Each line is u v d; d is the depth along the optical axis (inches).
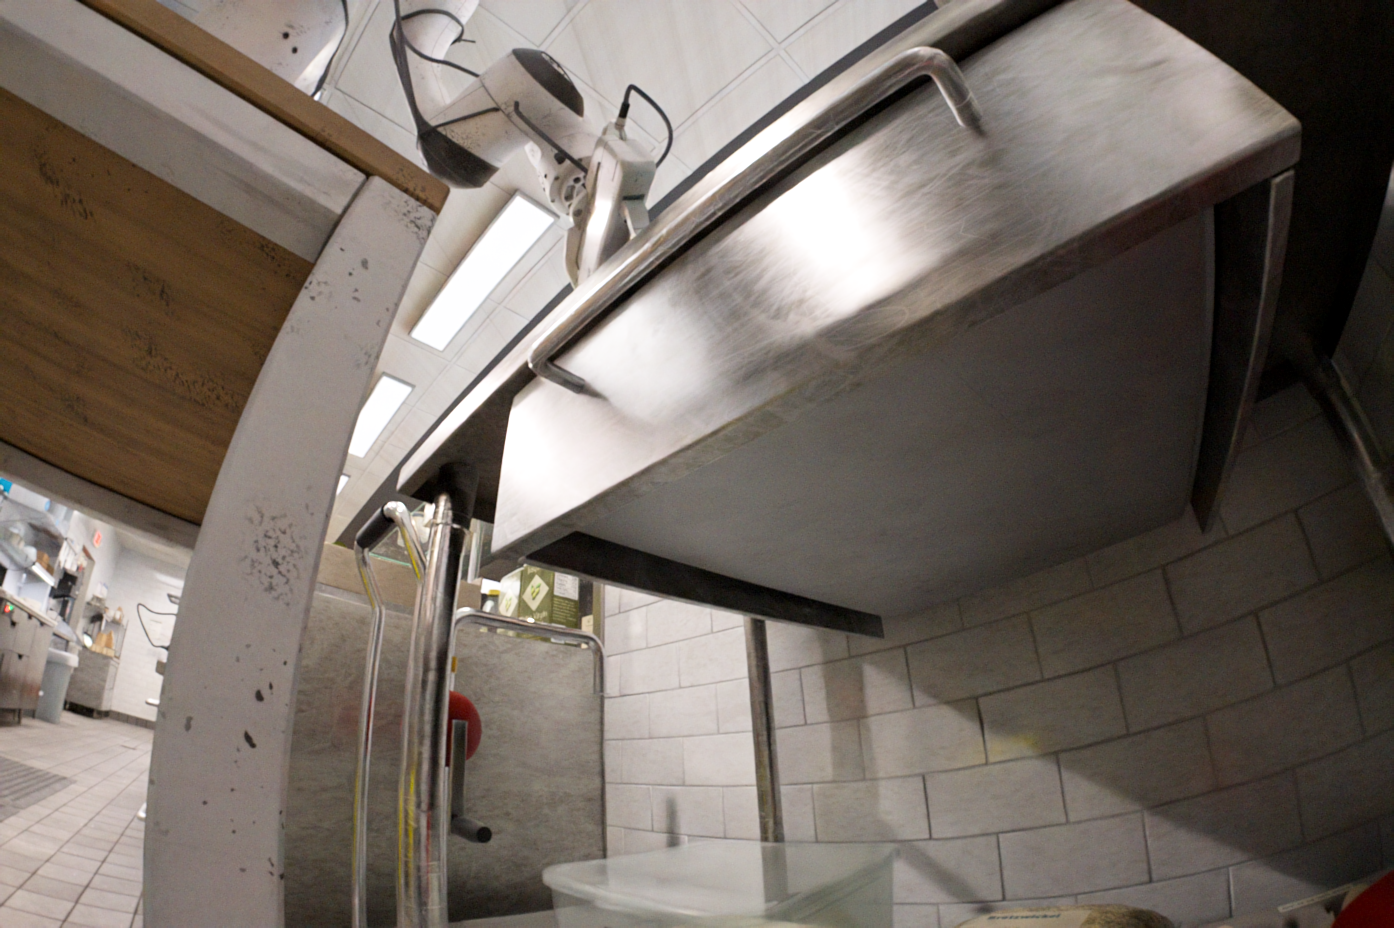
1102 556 25.24
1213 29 7.70
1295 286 14.88
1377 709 12.12
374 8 54.06
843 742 31.80
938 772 27.08
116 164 4.05
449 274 100.12
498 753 38.86
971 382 10.44
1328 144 9.28
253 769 2.64
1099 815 20.13
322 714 30.08
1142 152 5.60
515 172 82.69
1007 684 26.44
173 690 2.41
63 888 19.42
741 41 66.48
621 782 43.31
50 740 72.97
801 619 24.09
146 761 101.86
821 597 23.87
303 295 4.23
